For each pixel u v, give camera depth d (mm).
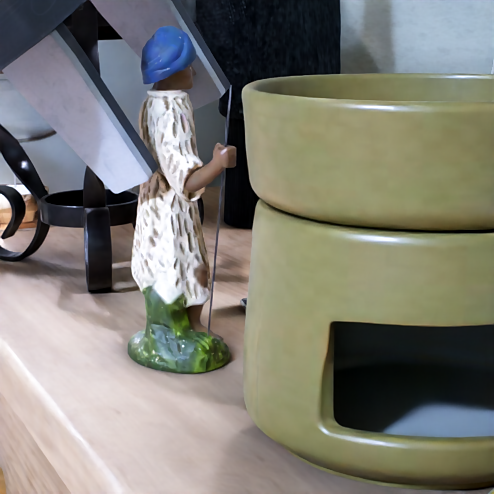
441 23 699
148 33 427
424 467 298
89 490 333
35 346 436
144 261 414
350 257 296
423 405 353
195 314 416
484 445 298
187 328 412
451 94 375
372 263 293
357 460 303
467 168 282
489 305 291
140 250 417
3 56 354
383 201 287
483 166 282
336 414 346
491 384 371
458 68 687
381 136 283
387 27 756
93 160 403
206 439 345
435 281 290
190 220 411
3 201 654
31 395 393
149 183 410
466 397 359
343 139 288
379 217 290
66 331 455
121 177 401
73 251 593
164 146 396
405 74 377
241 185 641
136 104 825
